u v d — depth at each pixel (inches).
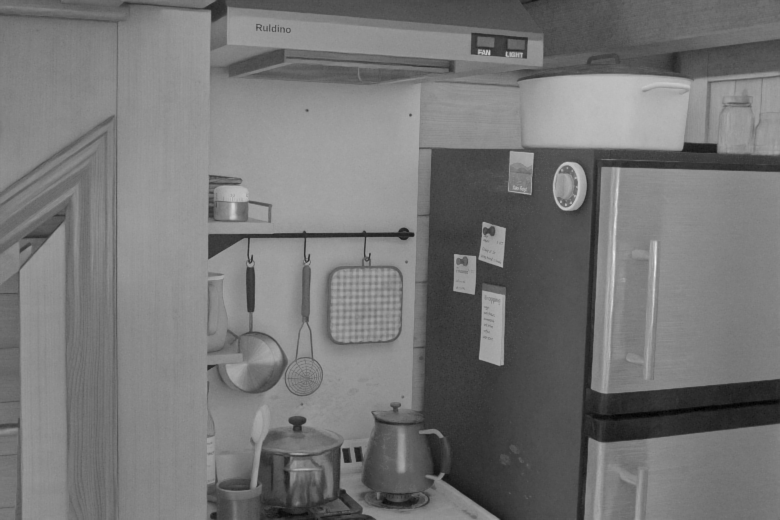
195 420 66.32
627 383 69.71
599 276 69.41
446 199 91.35
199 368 66.07
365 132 94.03
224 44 65.57
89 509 63.60
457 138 97.99
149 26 62.57
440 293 92.80
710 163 70.51
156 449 65.48
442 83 96.76
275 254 91.81
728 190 71.40
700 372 72.08
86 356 62.60
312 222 92.90
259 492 71.42
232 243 70.04
